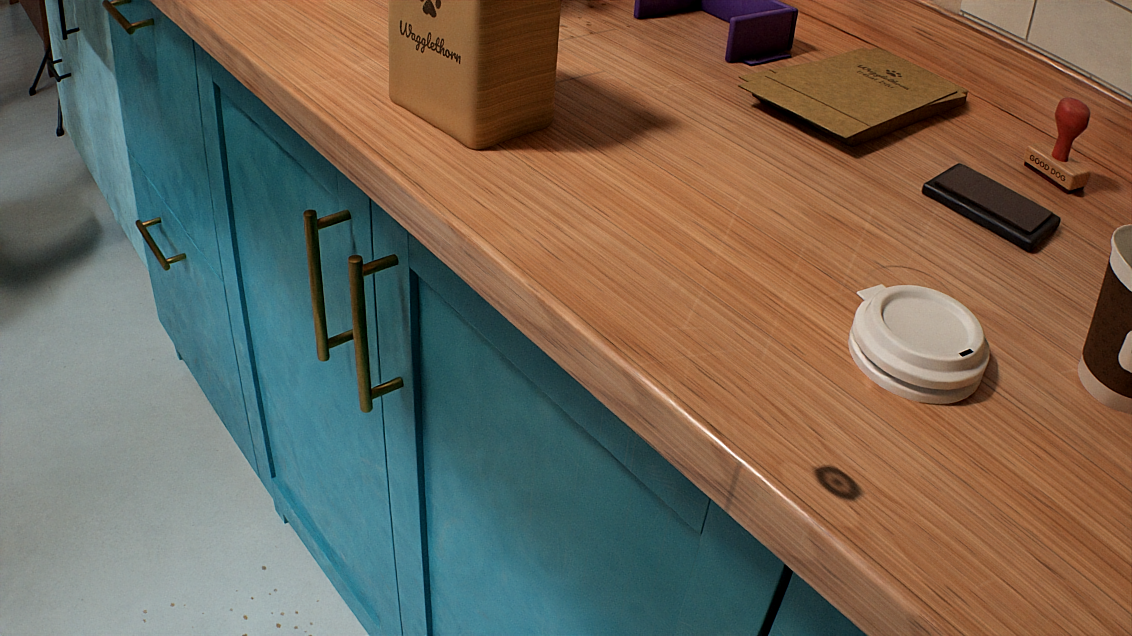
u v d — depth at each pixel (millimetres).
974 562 419
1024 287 608
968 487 458
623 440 593
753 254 613
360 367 806
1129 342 482
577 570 721
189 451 1667
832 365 529
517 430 720
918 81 836
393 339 832
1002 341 558
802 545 447
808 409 499
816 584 448
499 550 826
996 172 744
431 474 892
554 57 699
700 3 981
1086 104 774
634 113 766
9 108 2774
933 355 499
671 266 596
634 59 859
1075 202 718
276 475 1419
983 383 524
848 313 569
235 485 1614
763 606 533
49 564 1429
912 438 485
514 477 752
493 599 879
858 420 494
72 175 2428
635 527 632
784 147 739
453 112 700
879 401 507
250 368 1290
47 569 1420
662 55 872
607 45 882
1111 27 730
